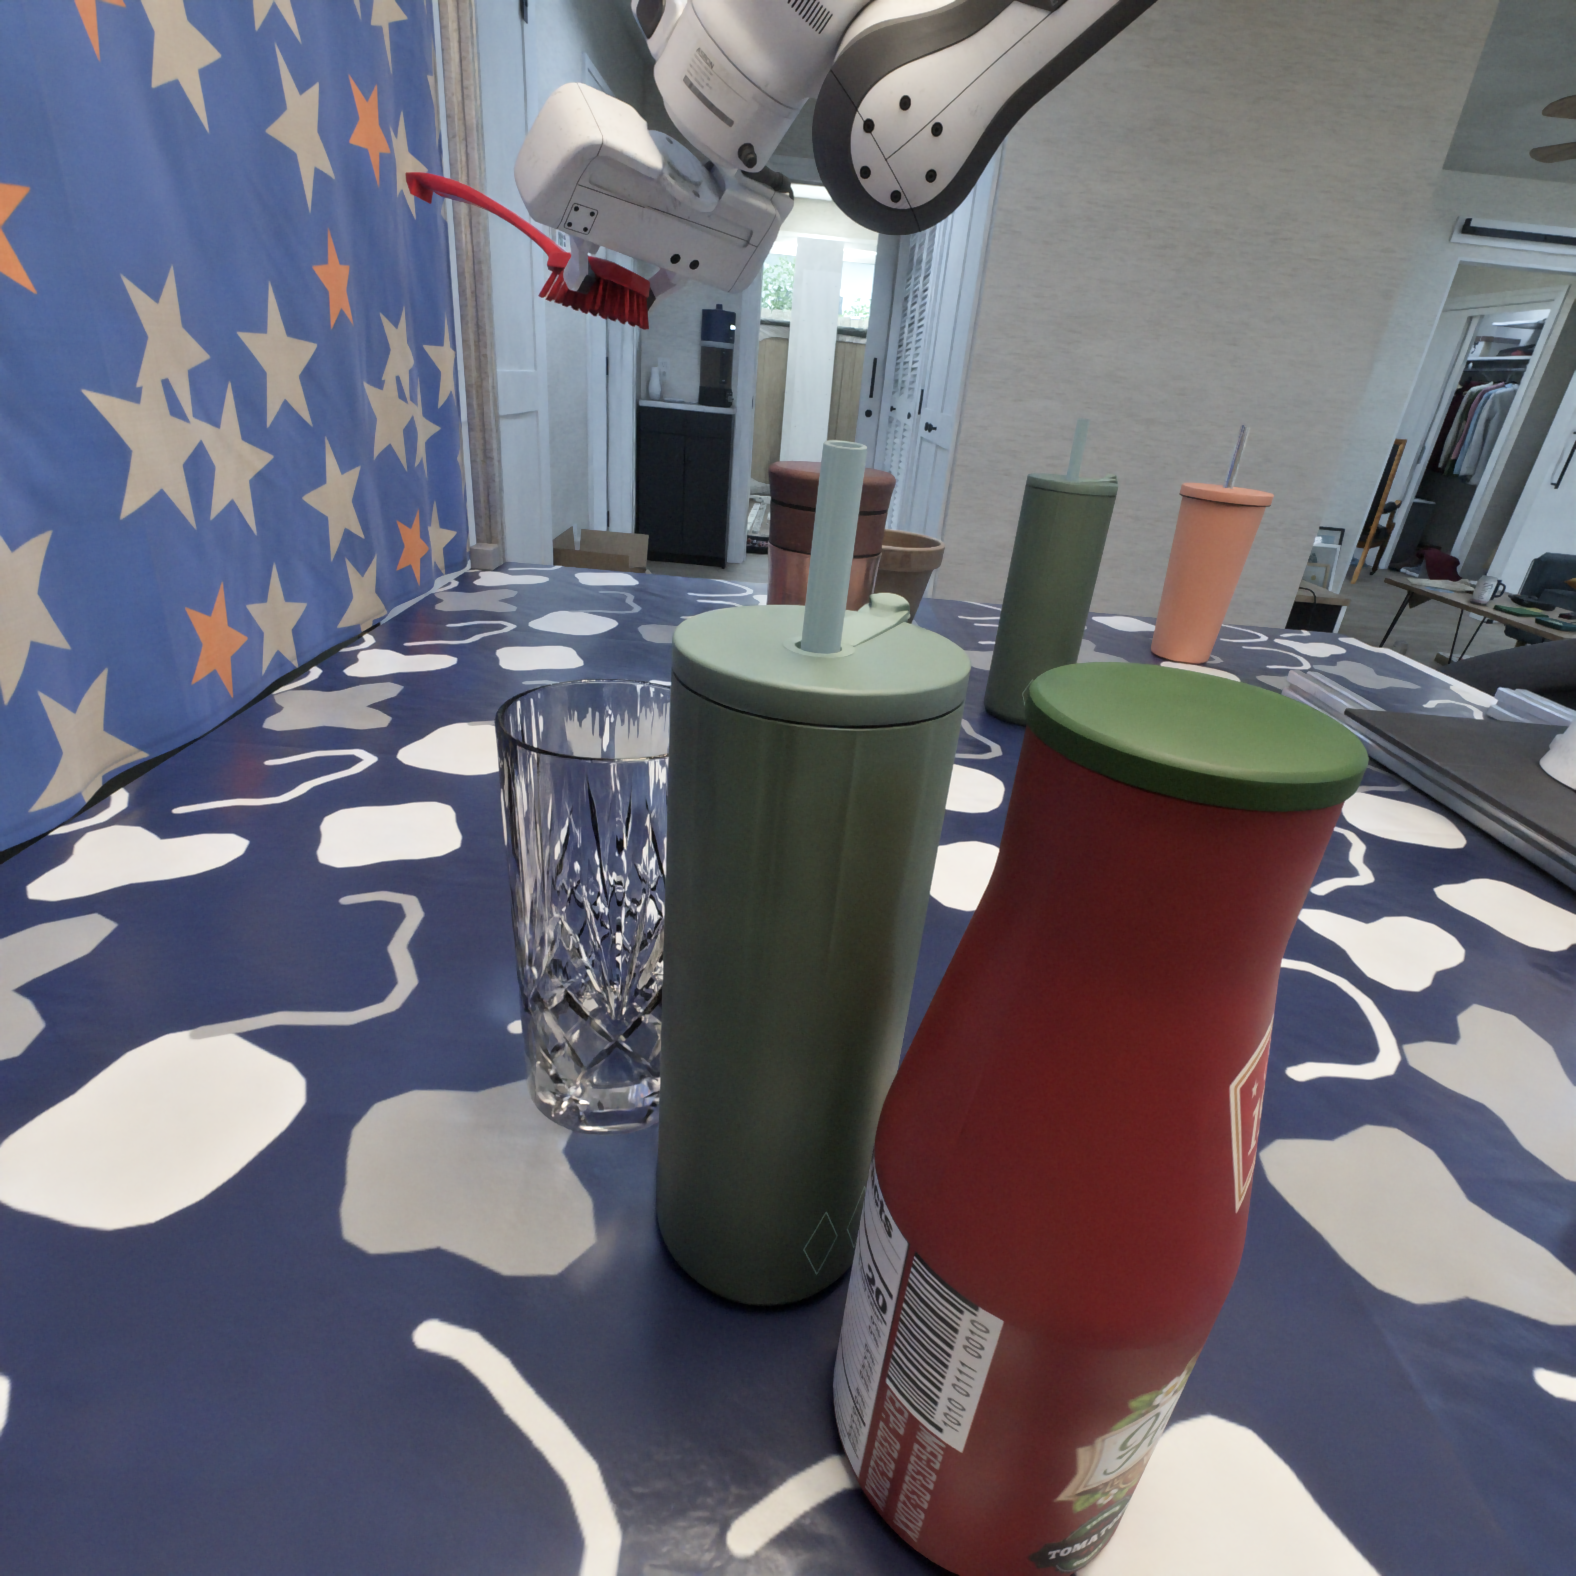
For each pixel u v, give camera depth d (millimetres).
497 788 550
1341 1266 292
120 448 493
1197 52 2134
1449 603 3964
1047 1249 158
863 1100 231
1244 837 130
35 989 354
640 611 963
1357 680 970
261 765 550
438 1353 241
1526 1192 328
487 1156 301
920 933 224
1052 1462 179
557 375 3317
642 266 4796
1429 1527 225
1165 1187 153
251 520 636
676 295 4856
